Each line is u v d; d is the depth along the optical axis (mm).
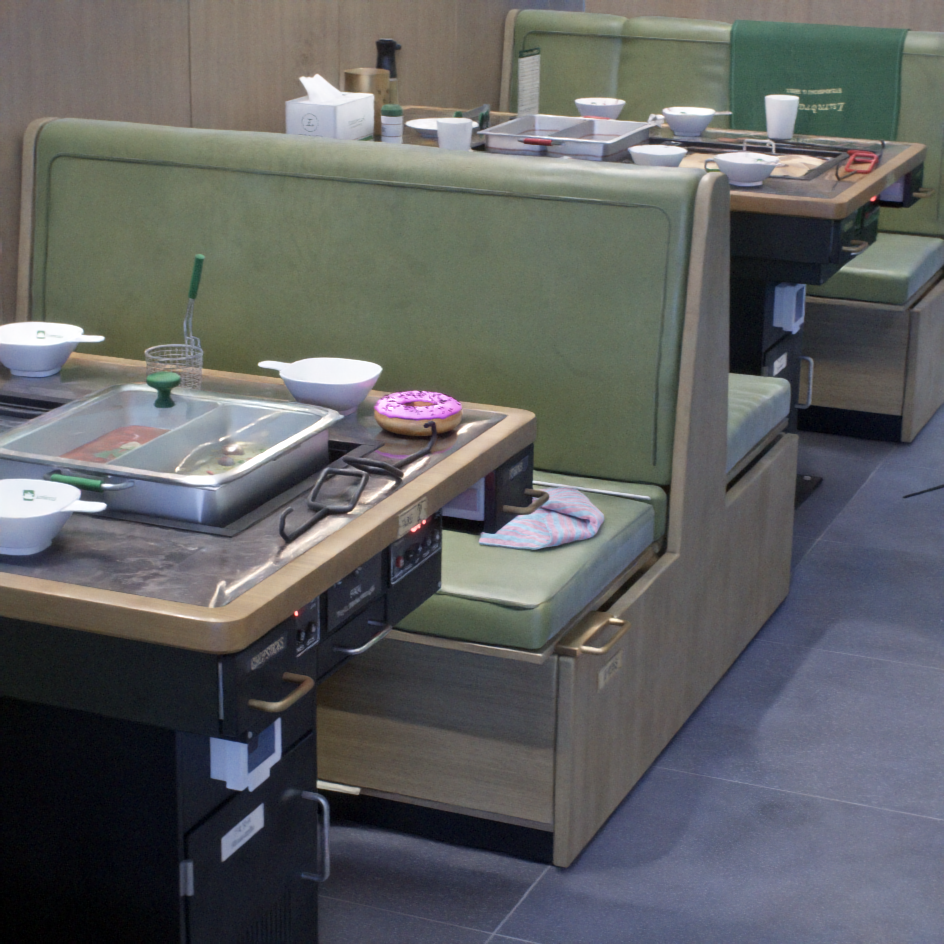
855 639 4048
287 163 3638
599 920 3032
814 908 3074
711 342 3493
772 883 3142
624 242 3434
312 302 3652
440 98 5503
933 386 5414
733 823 3322
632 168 3456
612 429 3494
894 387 5203
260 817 2583
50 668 2132
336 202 3613
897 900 3100
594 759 3200
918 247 5298
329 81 4915
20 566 2162
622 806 3371
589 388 3489
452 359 3570
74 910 2490
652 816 3340
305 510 2342
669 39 5653
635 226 3424
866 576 4372
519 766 3133
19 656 2143
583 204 3455
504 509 2654
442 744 3172
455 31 5541
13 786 2475
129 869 2444
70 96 3957
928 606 4217
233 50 4490
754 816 3345
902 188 4751
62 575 2140
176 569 2161
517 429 2654
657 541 3485
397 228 3579
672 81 5668
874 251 5266
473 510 2647
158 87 4236
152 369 2734
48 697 2143
